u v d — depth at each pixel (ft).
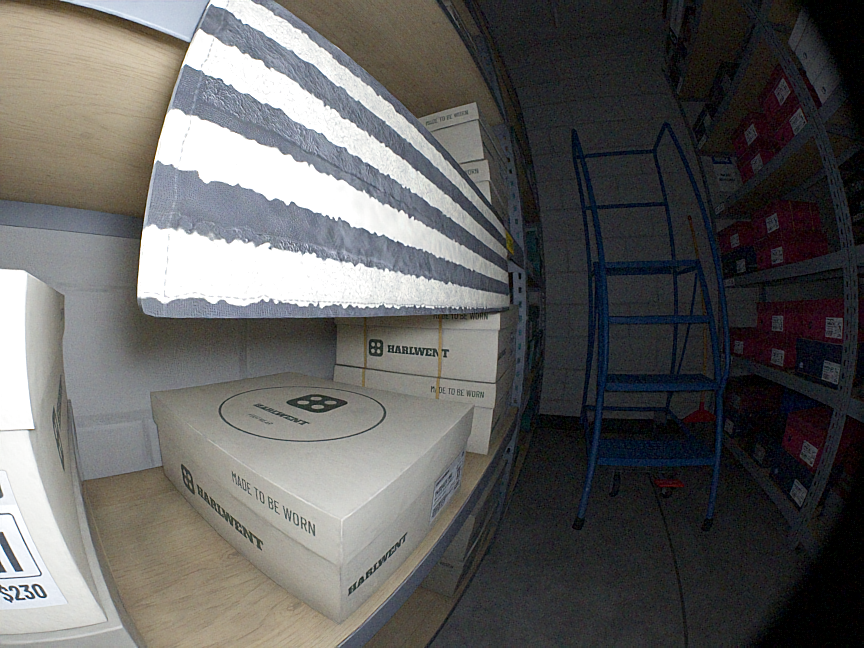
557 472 3.534
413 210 0.611
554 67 4.990
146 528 0.811
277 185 0.335
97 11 0.223
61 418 0.546
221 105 0.270
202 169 0.259
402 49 1.702
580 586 1.375
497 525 2.234
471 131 1.694
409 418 1.121
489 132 1.838
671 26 1.898
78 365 1.079
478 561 1.875
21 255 0.865
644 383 2.509
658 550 1.261
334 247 0.414
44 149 0.538
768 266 1.404
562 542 2.066
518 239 2.452
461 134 1.739
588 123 4.694
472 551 1.645
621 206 4.142
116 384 1.224
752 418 1.521
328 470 0.725
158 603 0.479
